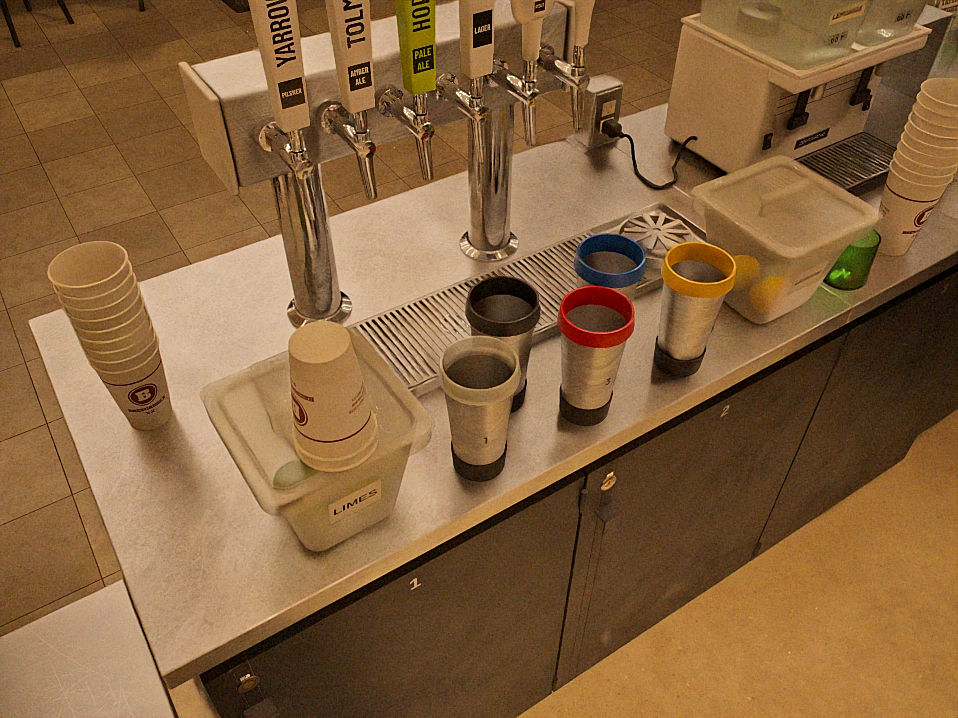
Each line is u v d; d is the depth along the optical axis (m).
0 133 3.620
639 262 1.187
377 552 1.040
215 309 1.375
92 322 1.016
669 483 1.433
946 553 2.103
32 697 0.906
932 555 2.098
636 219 1.531
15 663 0.934
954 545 2.120
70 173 3.386
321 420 0.847
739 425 1.451
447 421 1.198
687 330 1.191
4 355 2.612
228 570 1.021
